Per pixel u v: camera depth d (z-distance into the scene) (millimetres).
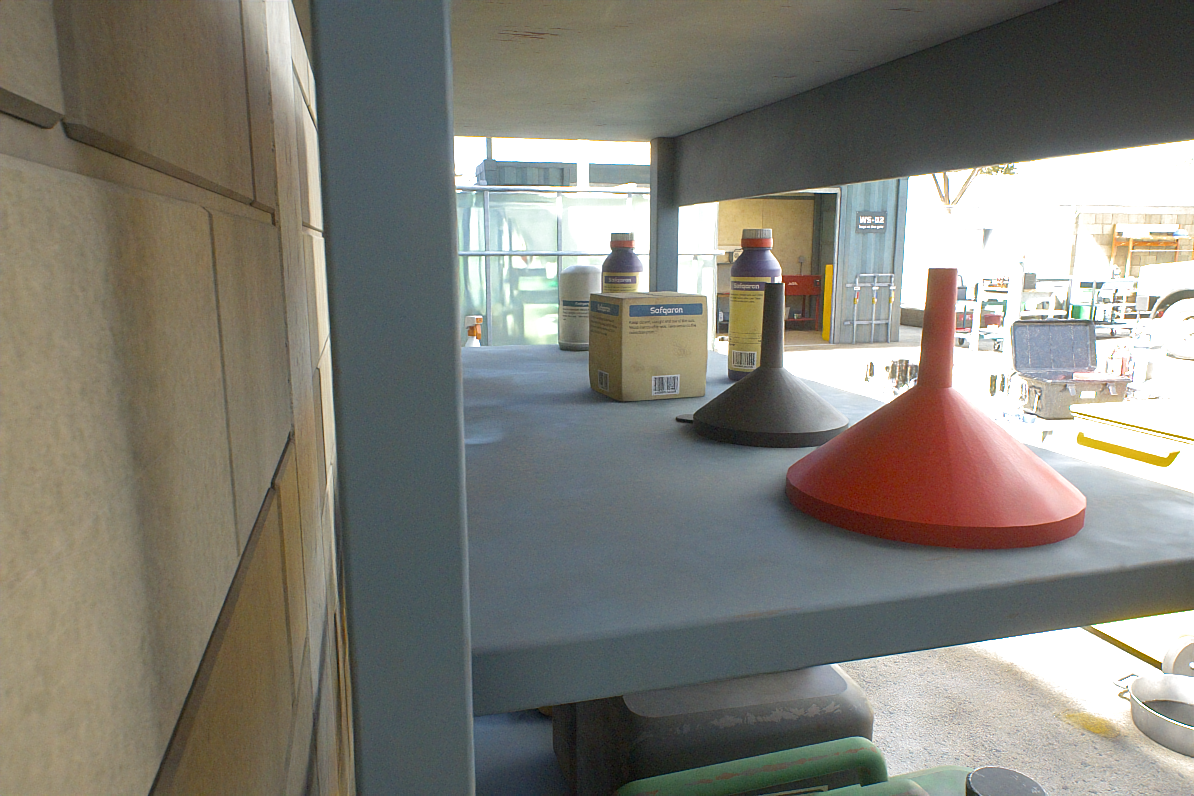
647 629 345
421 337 260
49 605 188
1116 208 16010
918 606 379
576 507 503
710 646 354
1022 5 616
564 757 956
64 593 198
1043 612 400
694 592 379
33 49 198
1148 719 2348
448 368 264
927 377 495
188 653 320
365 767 280
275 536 618
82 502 213
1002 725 2432
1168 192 13705
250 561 494
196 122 398
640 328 835
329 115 242
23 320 182
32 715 176
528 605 366
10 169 180
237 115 537
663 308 840
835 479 483
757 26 674
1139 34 545
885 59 793
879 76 816
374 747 279
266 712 525
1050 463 604
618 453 635
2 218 174
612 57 783
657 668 349
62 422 202
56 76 212
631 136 1340
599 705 707
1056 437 6104
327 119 242
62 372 204
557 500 517
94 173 256
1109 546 436
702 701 685
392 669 276
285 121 872
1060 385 6621
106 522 231
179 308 336
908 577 396
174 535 308
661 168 1357
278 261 746
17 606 172
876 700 2568
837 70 842
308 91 1385
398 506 267
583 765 783
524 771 994
